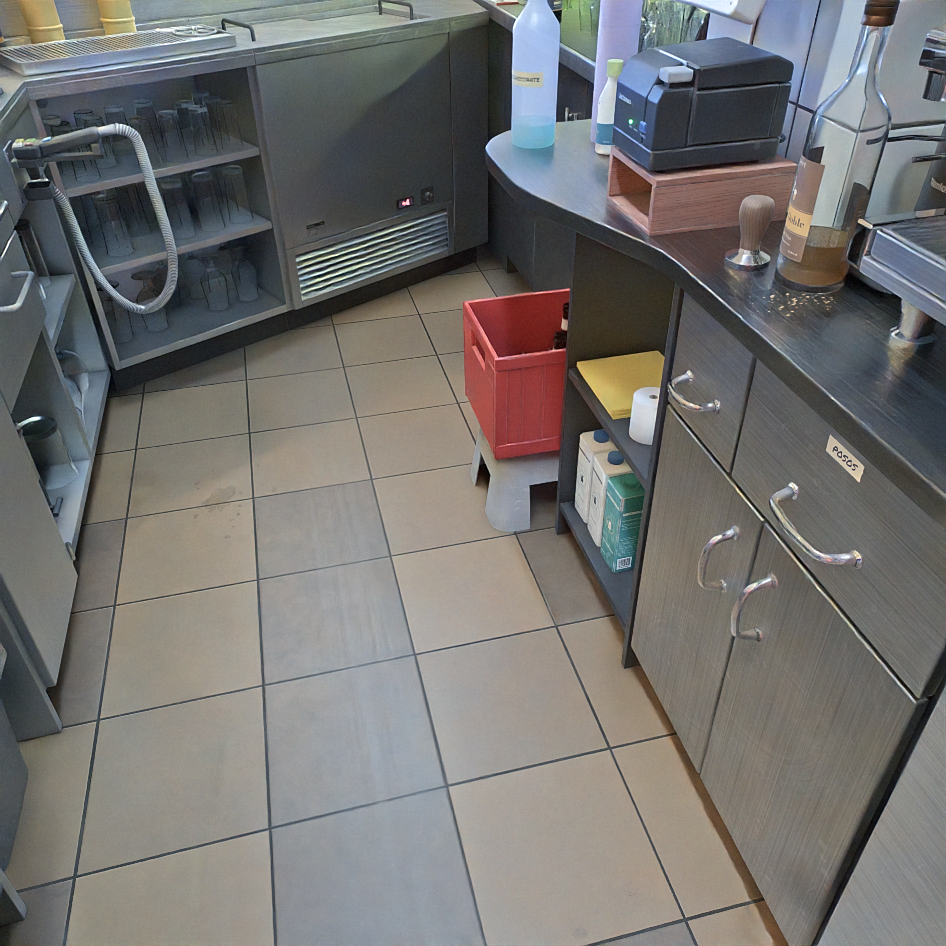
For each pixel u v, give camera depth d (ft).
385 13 9.204
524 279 10.382
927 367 2.904
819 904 3.511
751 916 4.207
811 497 3.074
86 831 4.620
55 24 7.188
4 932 4.215
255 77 7.652
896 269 2.792
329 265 9.096
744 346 3.242
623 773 4.841
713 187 3.852
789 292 3.404
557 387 5.854
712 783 4.361
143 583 6.154
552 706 5.219
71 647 5.675
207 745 5.036
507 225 9.904
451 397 8.175
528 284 9.428
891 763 2.909
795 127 3.998
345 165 8.628
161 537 6.562
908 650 2.694
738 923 4.181
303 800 4.735
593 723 5.115
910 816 2.818
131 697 5.331
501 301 6.364
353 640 5.676
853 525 2.861
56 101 7.719
